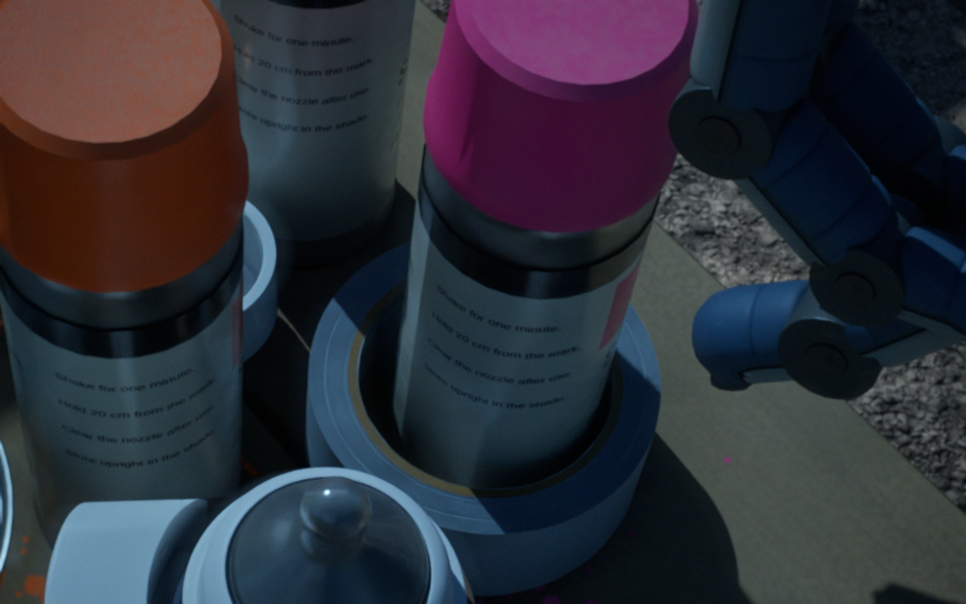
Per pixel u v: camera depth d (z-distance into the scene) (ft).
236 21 2.117
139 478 2.027
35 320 1.823
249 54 2.146
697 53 1.096
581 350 2.016
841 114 1.168
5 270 1.814
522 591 2.264
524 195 1.787
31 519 2.252
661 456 2.367
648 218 1.909
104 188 1.639
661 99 1.727
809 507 2.351
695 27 1.735
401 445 2.260
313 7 2.061
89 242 1.694
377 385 2.379
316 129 2.226
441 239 1.912
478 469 2.188
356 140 2.268
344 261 2.461
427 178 1.900
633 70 1.695
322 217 2.366
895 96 1.172
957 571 2.327
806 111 1.119
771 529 2.332
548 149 1.735
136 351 1.833
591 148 1.735
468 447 2.157
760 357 1.253
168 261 1.736
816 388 1.248
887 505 2.362
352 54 2.136
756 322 1.252
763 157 1.110
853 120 1.168
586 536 2.213
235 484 2.204
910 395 5.469
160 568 1.687
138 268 1.728
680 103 1.112
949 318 1.126
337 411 2.184
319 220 2.369
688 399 2.409
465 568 2.194
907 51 6.074
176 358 1.869
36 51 1.648
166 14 1.679
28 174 1.647
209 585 1.582
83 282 1.733
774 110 1.098
